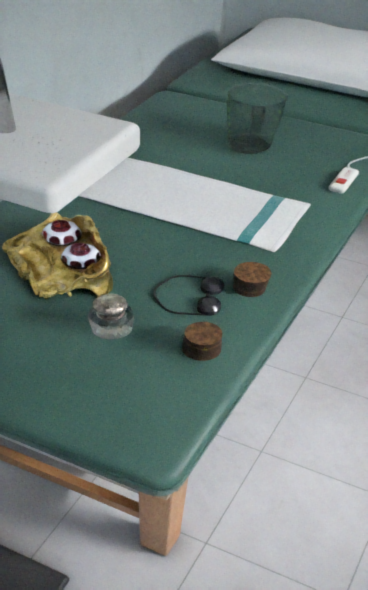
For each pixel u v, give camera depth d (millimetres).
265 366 1849
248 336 1167
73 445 995
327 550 1459
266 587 1395
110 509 1517
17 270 1277
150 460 976
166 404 1049
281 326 1197
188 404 1052
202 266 1301
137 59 1964
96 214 1419
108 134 809
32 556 1431
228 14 2320
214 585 1395
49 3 1500
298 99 1838
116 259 1310
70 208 1431
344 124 1753
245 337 1165
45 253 1260
